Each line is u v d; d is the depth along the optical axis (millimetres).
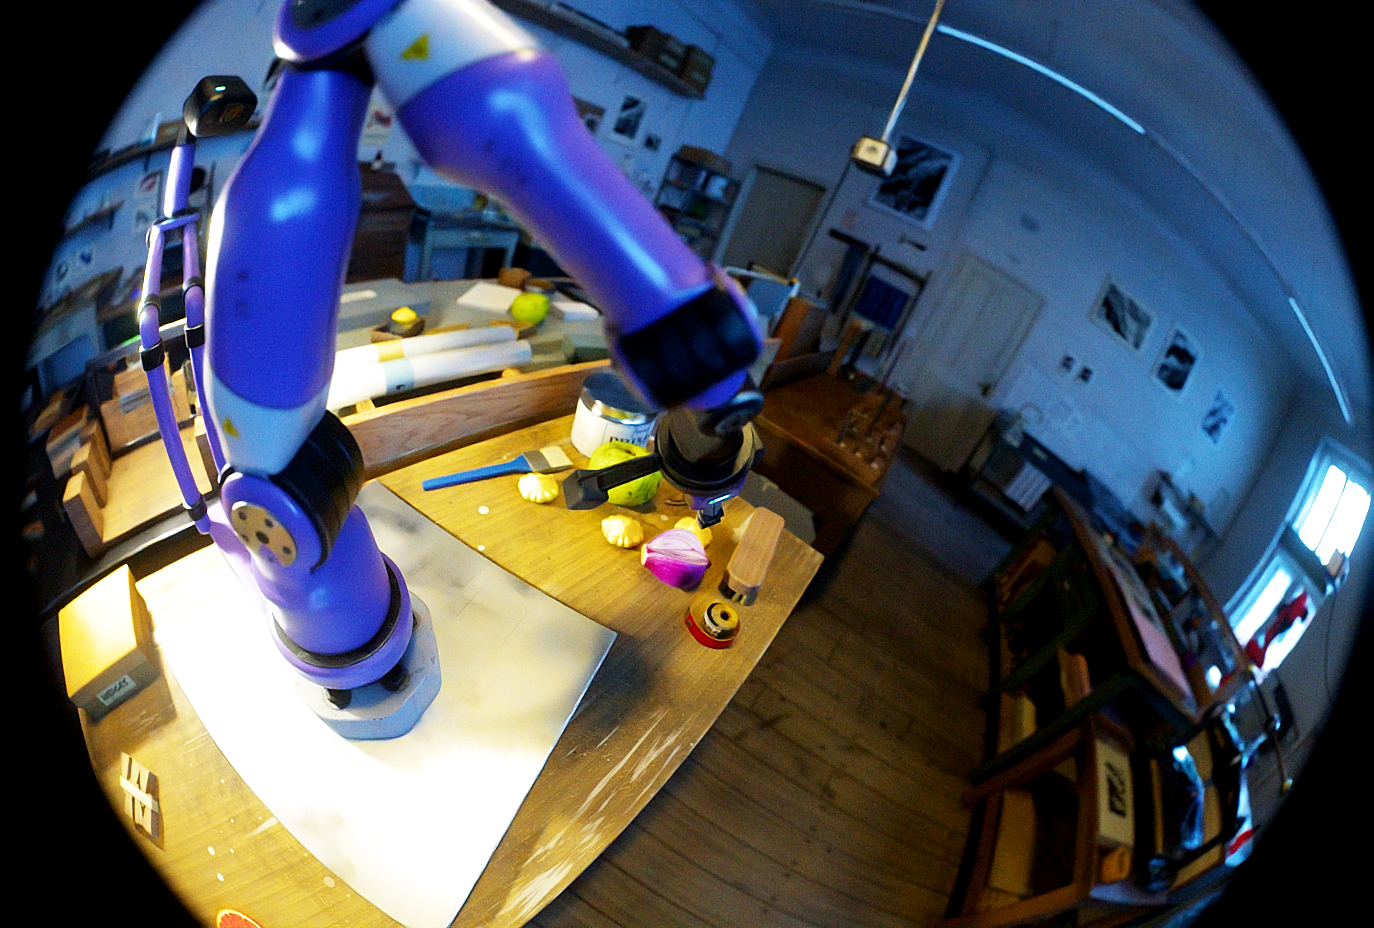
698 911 669
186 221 131
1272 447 1431
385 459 477
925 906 699
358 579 194
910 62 2530
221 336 79
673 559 459
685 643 438
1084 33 732
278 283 86
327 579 167
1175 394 2358
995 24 1278
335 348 138
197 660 149
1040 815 812
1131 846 327
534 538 480
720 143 4079
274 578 141
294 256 85
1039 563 1920
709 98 3442
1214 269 1558
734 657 442
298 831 114
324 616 162
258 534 124
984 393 3666
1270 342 1186
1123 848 310
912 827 991
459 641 325
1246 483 1804
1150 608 1063
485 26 65
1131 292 2414
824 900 738
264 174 60
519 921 153
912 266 3552
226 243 62
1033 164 2564
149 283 87
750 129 3980
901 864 858
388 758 210
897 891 763
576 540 504
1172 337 2232
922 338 3854
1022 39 1252
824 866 845
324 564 168
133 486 176
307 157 70
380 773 197
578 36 1933
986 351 3540
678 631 448
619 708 348
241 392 93
